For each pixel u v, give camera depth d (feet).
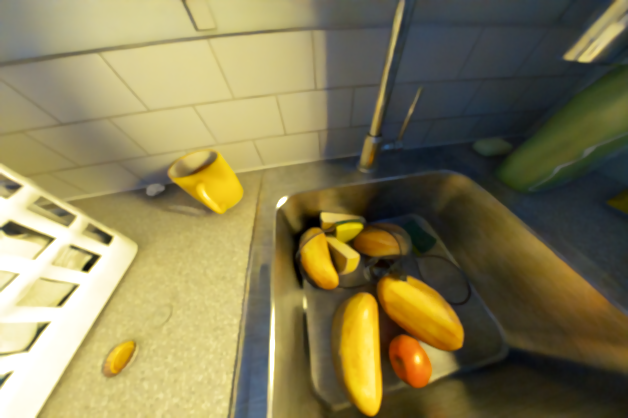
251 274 0.638
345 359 0.641
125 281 0.644
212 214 0.880
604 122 0.572
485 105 1.053
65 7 0.462
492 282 0.912
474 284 1.025
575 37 0.185
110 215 0.910
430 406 0.622
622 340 0.499
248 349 0.481
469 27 0.690
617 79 0.523
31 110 0.626
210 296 0.598
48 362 0.422
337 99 0.864
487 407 0.553
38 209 0.545
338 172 1.071
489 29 0.706
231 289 0.613
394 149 0.942
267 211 0.867
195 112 0.779
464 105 1.027
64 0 0.452
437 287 1.051
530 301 0.743
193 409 0.405
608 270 0.586
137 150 0.868
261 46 0.630
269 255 0.696
